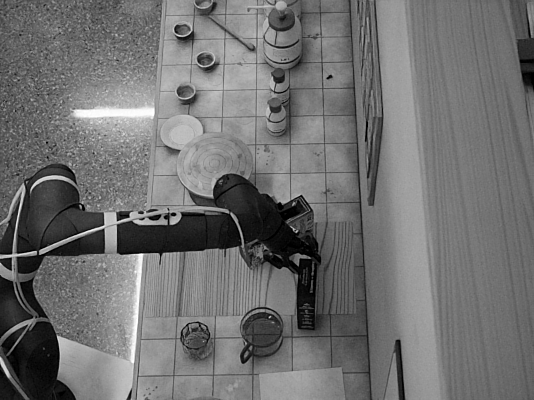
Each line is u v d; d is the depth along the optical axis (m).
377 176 2.080
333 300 2.526
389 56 1.756
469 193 1.187
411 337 1.474
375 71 1.963
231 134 2.805
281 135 2.800
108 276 3.569
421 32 1.320
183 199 2.694
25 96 4.004
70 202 2.018
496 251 1.145
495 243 1.150
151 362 2.446
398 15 1.586
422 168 1.210
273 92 2.796
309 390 2.401
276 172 2.735
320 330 2.484
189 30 2.997
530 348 1.081
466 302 1.111
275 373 2.425
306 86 2.891
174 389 2.409
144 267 2.585
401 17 1.540
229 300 2.530
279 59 2.879
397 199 1.654
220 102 2.865
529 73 2.886
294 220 2.492
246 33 3.001
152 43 4.141
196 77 2.914
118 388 2.540
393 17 1.670
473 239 1.154
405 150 1.514
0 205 3.734
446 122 1.242
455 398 1.053
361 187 2.643
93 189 3.765
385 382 1.963
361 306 2.517
